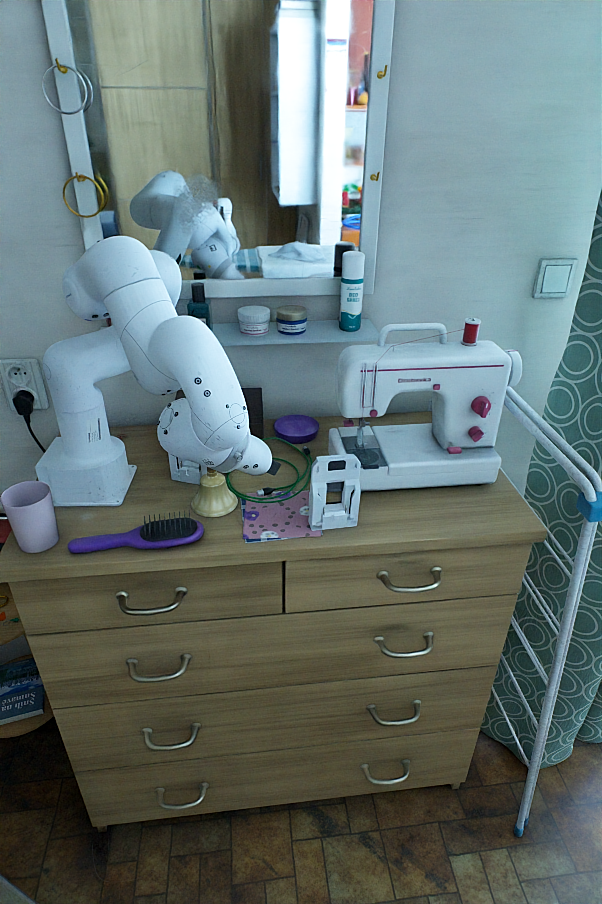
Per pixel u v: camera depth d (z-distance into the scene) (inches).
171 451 28.81
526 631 50.75
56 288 44.19
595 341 38.83
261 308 44.73
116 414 50.23
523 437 56.79
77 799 55.23
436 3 37.81
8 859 50.81
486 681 46.72
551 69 40.58
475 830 53.23
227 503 39.50
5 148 39.08
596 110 42.30
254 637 40.74
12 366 46.27
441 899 48.58
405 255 46.11
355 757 50.12
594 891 49.19
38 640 38.37
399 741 49.66
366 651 42.99
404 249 45.86
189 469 42.11
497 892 49.05
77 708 42.38
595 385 39.37
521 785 56.80
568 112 42.14
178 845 51.90
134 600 37.56
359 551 37.14
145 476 43.28
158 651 40.30
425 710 47.77
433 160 42.72
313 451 46.63
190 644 40.32
